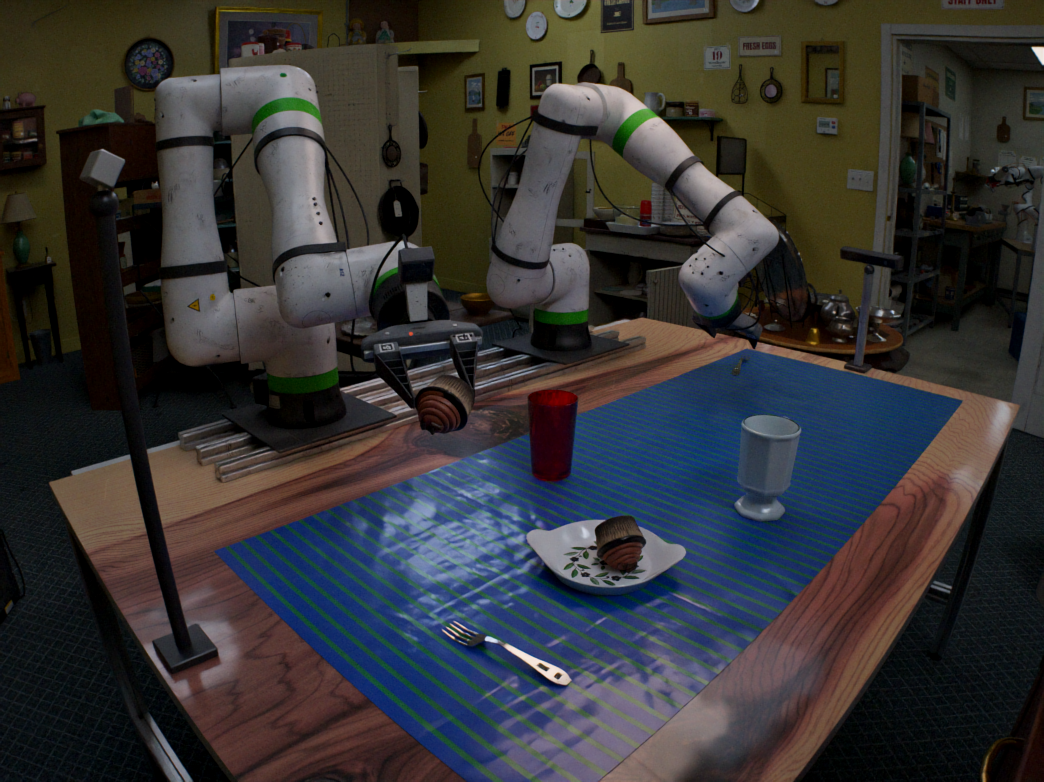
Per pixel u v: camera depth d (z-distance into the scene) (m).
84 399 3.844
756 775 0.569
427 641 0.776
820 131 3.786
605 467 1.211
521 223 1.525
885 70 3.391
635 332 2.089
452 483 1.159
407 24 6.135
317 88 3.305
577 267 1.712
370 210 3.484
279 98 1.130
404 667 0.733
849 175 3.744
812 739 0.603
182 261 1.154
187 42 4.876
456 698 0.687
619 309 5.067
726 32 4.074
